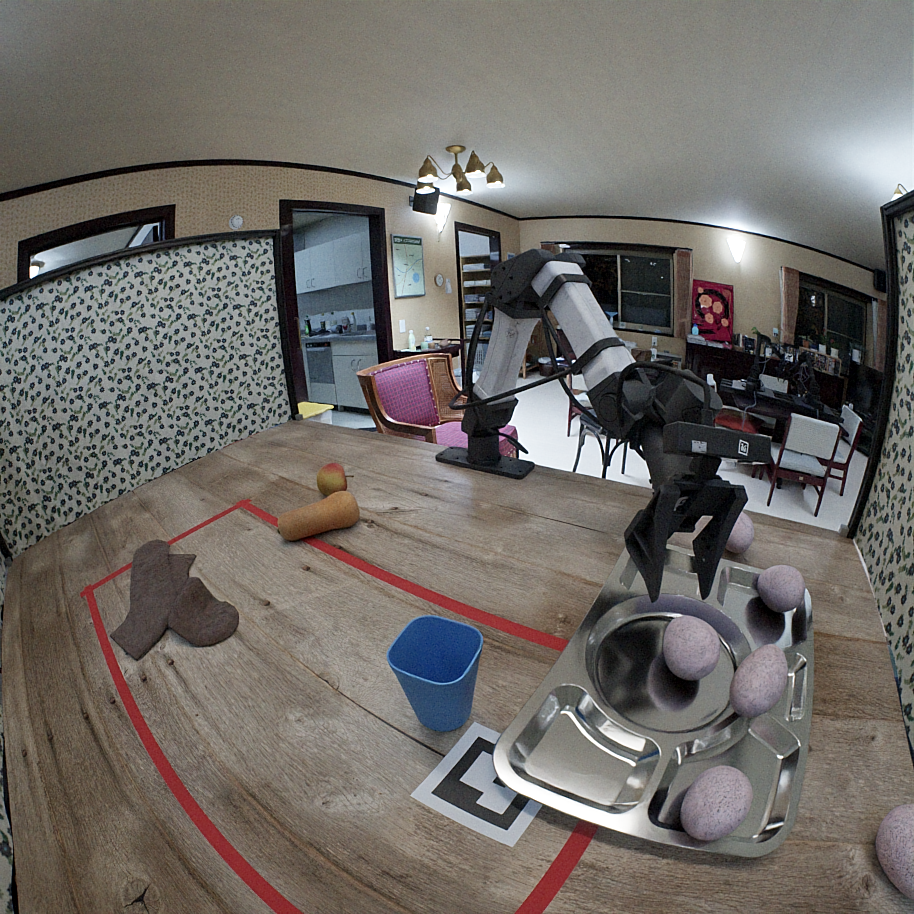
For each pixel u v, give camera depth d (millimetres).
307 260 4202
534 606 449
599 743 267
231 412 1027
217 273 868
